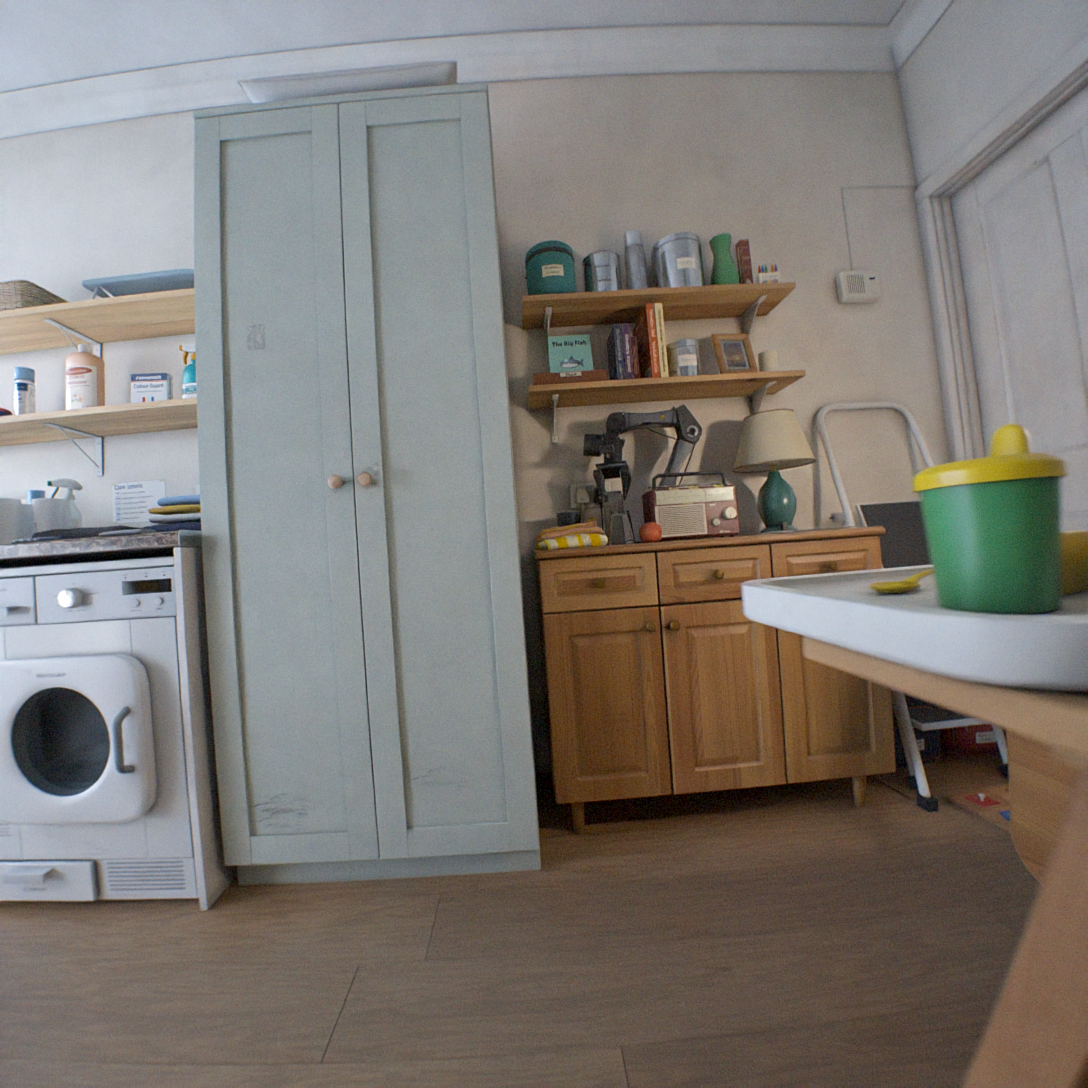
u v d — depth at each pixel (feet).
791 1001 2.483
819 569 4.106
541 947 3.011
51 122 5.627
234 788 3.636
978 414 5.366
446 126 3.831
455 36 5.380
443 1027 2.500
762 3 5.170
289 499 3.733
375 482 3.713
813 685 4.076
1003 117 4.475
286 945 3.128
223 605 3.679
